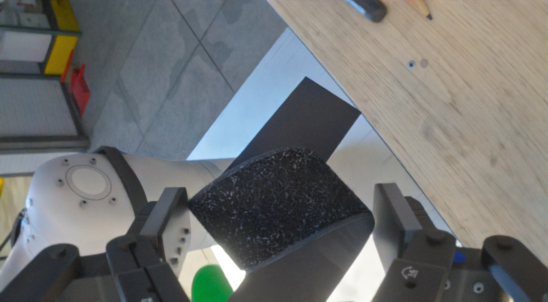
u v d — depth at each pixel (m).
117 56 2.419
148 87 2.207
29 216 0.334
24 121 2.514
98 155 0.391
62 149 2.568
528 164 0.287
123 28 2.375
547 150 0.277
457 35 0.320
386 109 0.364
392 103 0.361
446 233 0.117
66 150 2.595
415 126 0.348
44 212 0.319
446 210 0.331
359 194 0.517
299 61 0.569
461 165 0.323
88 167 0.364
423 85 0.341
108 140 2.502
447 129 0.330
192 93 1.972
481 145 0.311
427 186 0.342
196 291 1.626
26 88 2.696
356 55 0.381
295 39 0.572
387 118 0.364
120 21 2.399
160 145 2.147
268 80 0.605
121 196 0.362
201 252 1.967
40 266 0.105
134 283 0.092
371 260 0.508
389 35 0.359
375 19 0.354
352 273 0.525
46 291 0.095
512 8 0.288
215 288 1.679
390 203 0.139
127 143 2.357
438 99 0.334
